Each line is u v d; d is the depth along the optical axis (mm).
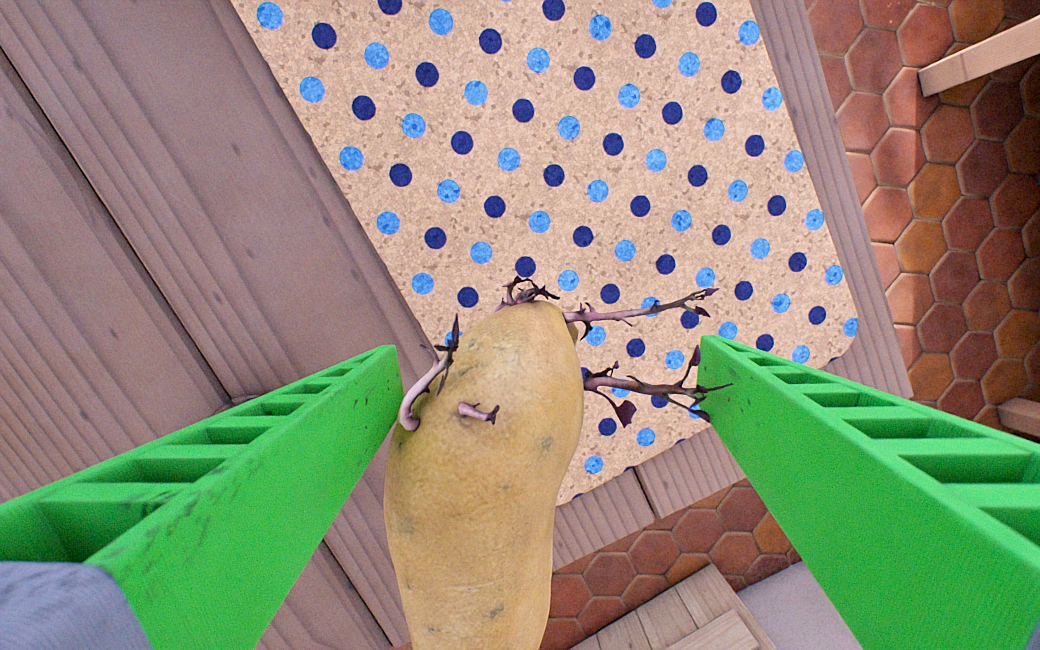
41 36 199
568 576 1155
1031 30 798
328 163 217
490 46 215
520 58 217
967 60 906
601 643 1147
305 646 268
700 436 270
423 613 86
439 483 82
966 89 1026
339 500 73
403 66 213
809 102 240
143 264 225
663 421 260
